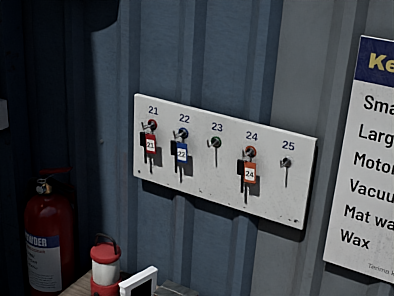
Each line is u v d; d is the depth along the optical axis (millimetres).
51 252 1707
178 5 1422
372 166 1282
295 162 1363
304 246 1458
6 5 1564
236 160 1442
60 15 1616
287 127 1389
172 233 1667
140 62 1535
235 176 1459
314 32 1279
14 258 1897
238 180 1459
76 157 1738
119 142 1642
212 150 1467
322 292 1497
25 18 1665
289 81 1347
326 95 1300
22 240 1861
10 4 1575
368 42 1196
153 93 1548
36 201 1689
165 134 1523
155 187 1654
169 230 1683
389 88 1207
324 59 1288
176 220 1625
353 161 1301
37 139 1826
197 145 1485
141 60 1531
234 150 1435
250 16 1339
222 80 1432
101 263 1581
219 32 1392
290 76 1342
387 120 1231
